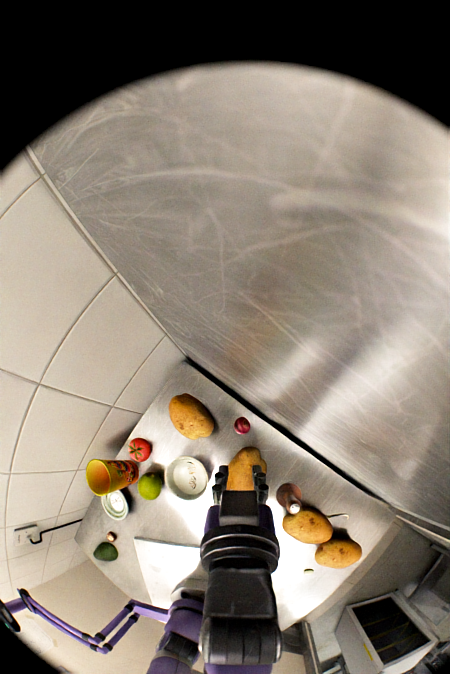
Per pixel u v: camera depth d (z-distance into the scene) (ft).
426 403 0.216
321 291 0.206
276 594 1.204
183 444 1.532
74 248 0.466
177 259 0.332
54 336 0.625
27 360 0.535
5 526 0.483
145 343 1.243
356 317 0.202
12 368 0.467
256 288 0.282
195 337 0.850
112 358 1.055
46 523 0.968
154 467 1.506
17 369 0.497
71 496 1.234
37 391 0.654
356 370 0.291
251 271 0.251
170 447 1.533
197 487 1.403
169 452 1.525
